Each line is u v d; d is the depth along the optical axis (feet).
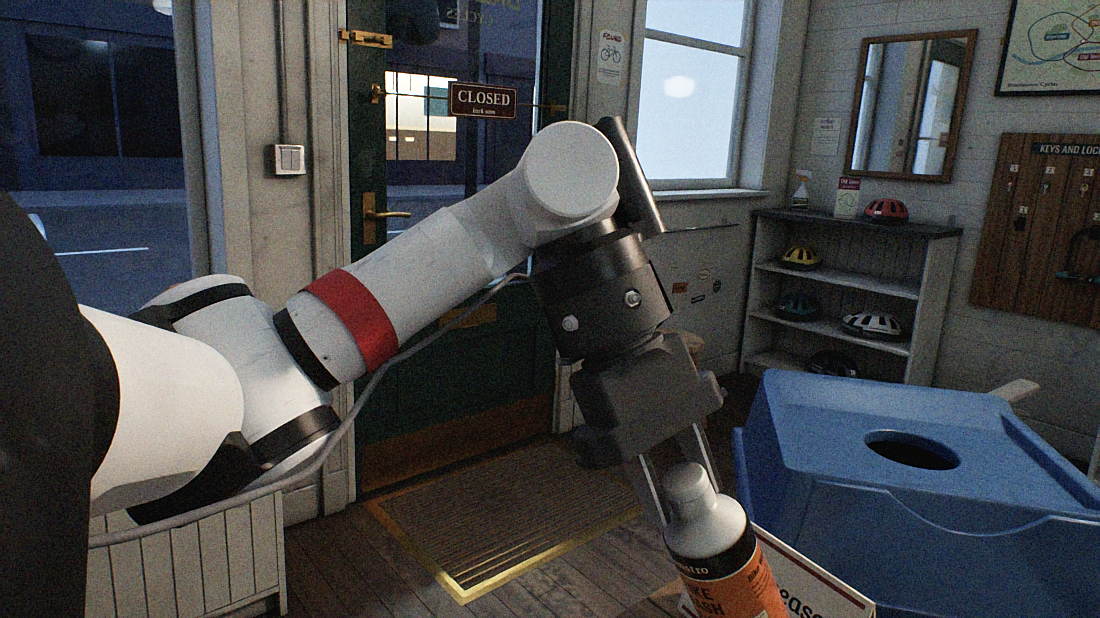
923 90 10.264
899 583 2.807
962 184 10.027
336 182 6.485
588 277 1.442
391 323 1.404
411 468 7.858
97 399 0.701
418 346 1.492
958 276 10.207
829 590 2.150
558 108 7.946
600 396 1.468
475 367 8.230
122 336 0.840
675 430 1.504
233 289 1.317
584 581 6.273
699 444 1.570
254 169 6.018
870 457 3.320
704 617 1.586
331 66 6.227
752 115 11.563
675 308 10.714
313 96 6.155
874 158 10.943
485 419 8.477
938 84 10.094
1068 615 2.663
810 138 11.800
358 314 1.360
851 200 10.558
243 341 1.263
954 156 10.036
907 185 10.632
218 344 1.236
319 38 6.114
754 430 4.001
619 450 1.447
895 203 10.079
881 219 9.957
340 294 1.368
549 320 1.539
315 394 1.331
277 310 6.419
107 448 0.733
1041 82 9.107
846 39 11.124
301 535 6.781
